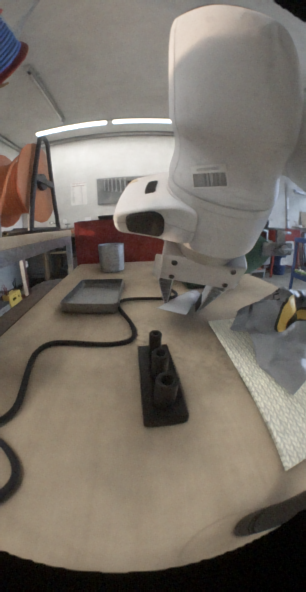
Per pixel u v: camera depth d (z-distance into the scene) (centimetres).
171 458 7.4
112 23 52.7
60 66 101.5
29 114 176.1
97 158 282.5
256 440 6.5
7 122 179.2
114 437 9.8
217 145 7.0
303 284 205.6
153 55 92.3
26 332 24.9
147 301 35.0
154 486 5.4
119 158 280.9
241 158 6.8
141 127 249.0
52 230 59.8
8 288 264.9
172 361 16.6
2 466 5.7
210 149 7.5
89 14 40.3
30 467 6.4
